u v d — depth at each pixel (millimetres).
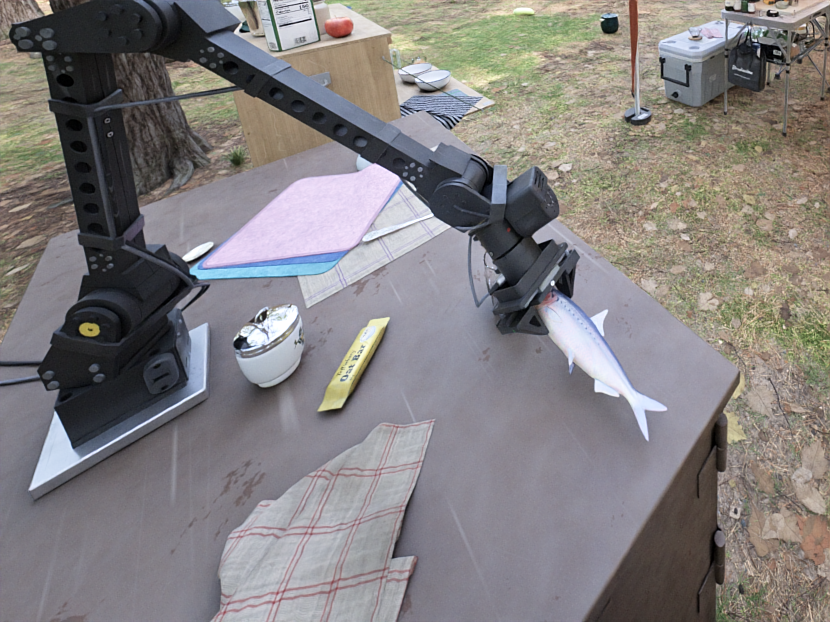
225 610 379
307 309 694
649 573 498
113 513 460
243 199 974
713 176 2365
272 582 394
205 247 827
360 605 391
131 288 515
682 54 3115
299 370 600
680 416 533
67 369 501
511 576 408
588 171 2444
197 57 468
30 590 408
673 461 490
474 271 759
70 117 462
